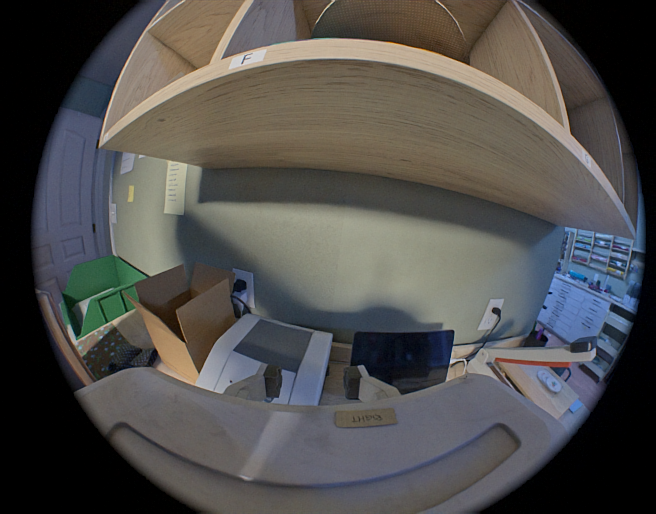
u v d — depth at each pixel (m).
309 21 0.141
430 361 0.287
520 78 0.072
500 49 0.077
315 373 0.206
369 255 0.379
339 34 0.075
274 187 0.372
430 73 0.057
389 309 0.398
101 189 0.613
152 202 0.420
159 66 0.116
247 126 0.145
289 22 0.108
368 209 0.363
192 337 0.209
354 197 0.361
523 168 0.113
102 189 0.626
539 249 0.326
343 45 0.057
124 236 0.479
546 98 0.053
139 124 0.084
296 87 0.086
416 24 0.054
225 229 0.402
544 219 0.296
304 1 0.101
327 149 0.216
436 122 0.103
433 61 0.054
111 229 0.481
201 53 0.161
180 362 0.206
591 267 0.842
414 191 0.347
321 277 0.398
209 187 0.387
